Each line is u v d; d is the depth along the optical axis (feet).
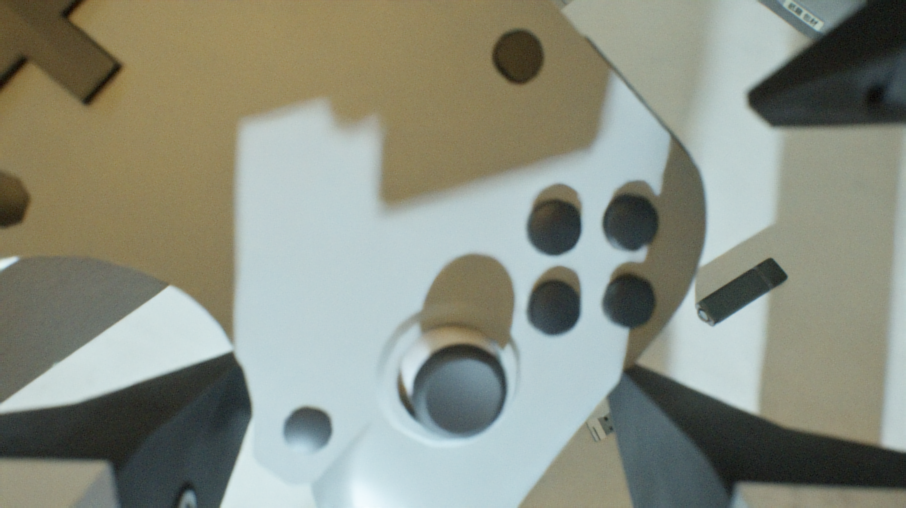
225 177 0.331
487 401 0.349
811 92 0.223
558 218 0.366
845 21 0.211
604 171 0.375
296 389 0.358
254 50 0.324
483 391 0.349
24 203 0.313
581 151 0.370
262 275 0.343
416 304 0.365
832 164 1.590
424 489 0.386
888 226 1.525
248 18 0.321
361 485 0.378
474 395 0.348
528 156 0.364
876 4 0.202
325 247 0.348
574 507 1.271
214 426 0.344
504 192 0.364
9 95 0.305
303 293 0.350
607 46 1.726
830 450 0.279
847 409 1.355
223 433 0.358
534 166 0.366
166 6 0.312
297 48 0.328
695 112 1.646
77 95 0.303
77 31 0.300
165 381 0.344
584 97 0.365
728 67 1.704
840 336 1.417
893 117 0.223
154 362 1.372
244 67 0.324
